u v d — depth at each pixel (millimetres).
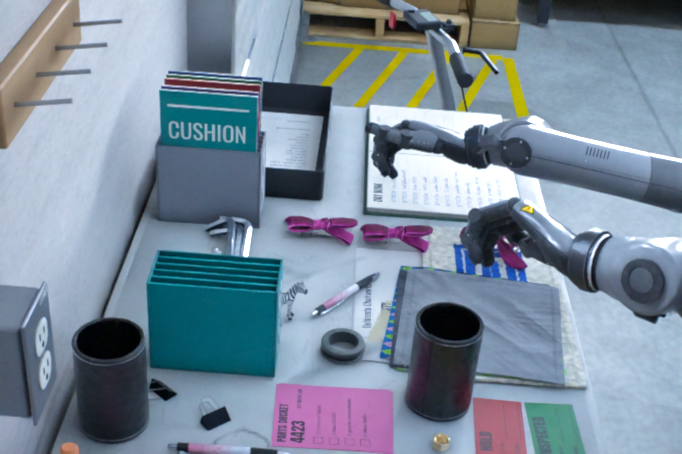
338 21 4838
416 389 1206
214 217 1546
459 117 1908
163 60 1700
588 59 4647
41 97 974
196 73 1496
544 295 1439
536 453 1181
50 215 1100
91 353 1156
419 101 4125
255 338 1233
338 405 1228
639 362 2785
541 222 1064
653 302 970
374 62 4443
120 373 1096
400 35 4694
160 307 1213
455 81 4327
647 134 4016
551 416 1237
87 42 1199
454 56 2055
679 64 4676
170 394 1216
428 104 4112
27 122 995
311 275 1458
